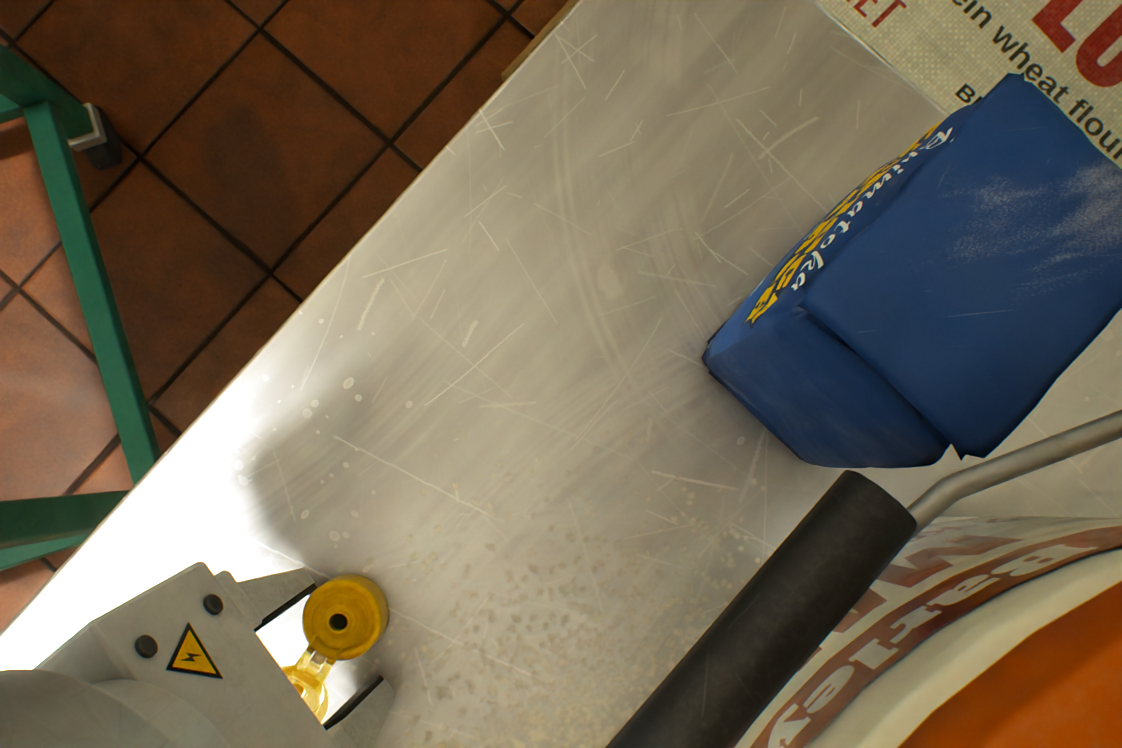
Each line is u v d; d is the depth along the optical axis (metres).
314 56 1.312
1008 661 0.150
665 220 0.403
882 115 0.406
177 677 0.293
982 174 0.256
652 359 0.399
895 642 0.219
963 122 0.259
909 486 0.396
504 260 0.402
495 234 0.403
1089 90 0.908
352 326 0.400
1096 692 0.135
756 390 0.339
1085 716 0.134
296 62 1.314
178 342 1.286
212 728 0.273
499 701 0.390
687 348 0.400
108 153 1.246
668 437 0.397
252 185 1.300
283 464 0.397
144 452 1.072
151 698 0.272
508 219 0.403
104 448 1.276
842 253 0.256
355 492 0.396
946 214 0.256
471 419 0.398
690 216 0.403
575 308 0.401
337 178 1.300
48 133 1.097
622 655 0.391
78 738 0.227
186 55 1.312
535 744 0.389
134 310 1.288
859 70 0.408
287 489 0.396
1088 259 0.254
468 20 1.315
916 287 0.254
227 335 1.286
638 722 0.203
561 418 0.398
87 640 0.283
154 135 1.304
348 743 0.340
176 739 0.263
